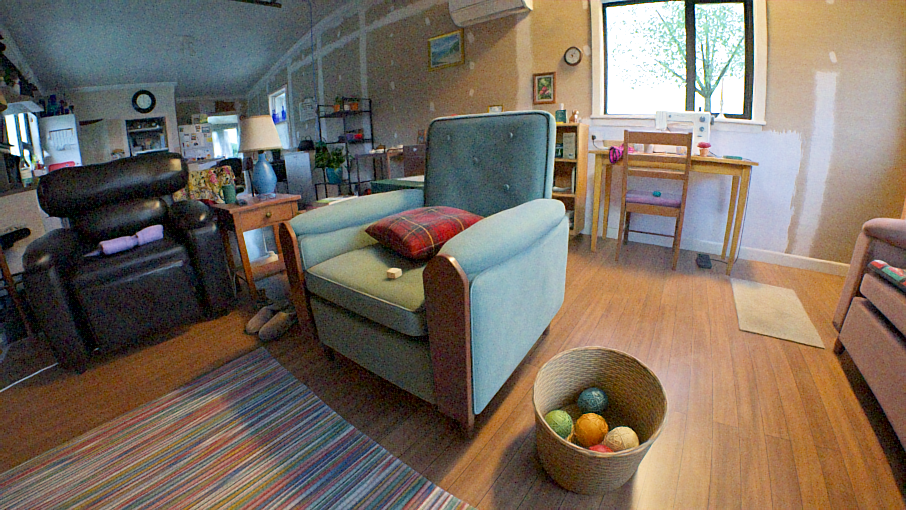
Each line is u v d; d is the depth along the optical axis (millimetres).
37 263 699
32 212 1315
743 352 1072
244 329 1359
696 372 1012
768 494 529
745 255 2042
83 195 1136
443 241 947
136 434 682
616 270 1977
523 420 896
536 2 2452
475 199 1320
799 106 1579
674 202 1877
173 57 3690
